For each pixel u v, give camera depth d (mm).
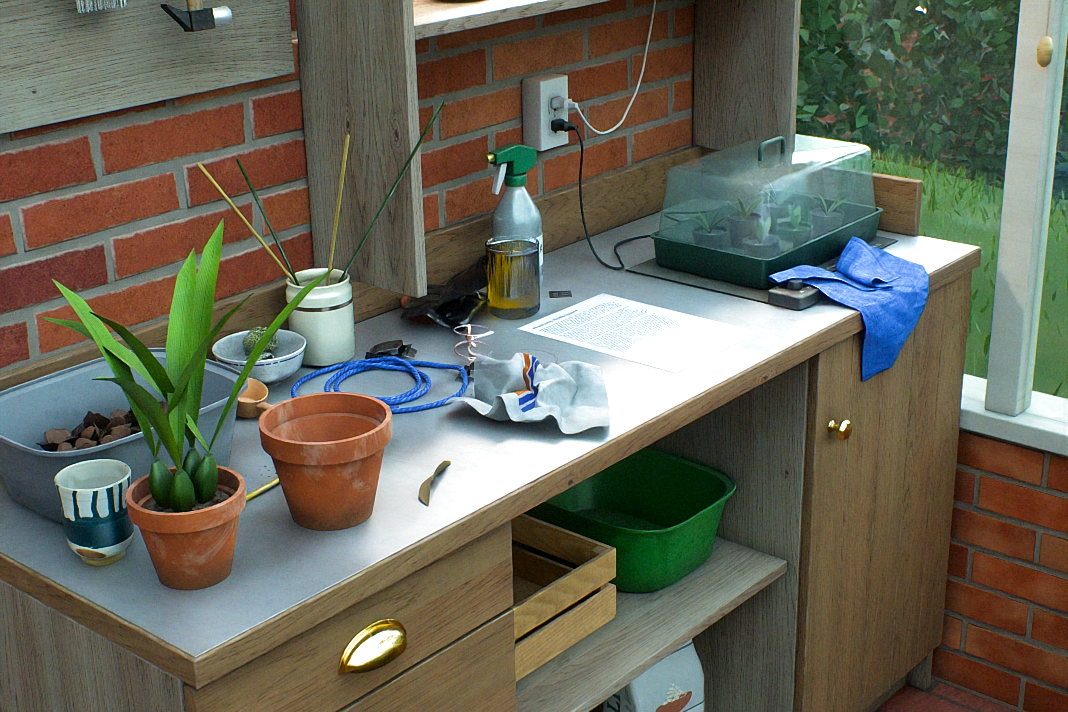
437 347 2308
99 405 1982
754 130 2925
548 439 1990
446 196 2538
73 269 2028
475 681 1893
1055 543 2809
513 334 2353
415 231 2176
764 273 2491
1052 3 2535
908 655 2890
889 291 2496
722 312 2425
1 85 1872
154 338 2125
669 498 2619
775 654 2600
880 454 2613
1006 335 2758
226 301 2216
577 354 2269
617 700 2582
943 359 2722
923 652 2942
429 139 2480
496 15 2205
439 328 2385
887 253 2650
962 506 2918
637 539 2374
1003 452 2824
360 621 1710
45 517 1814
